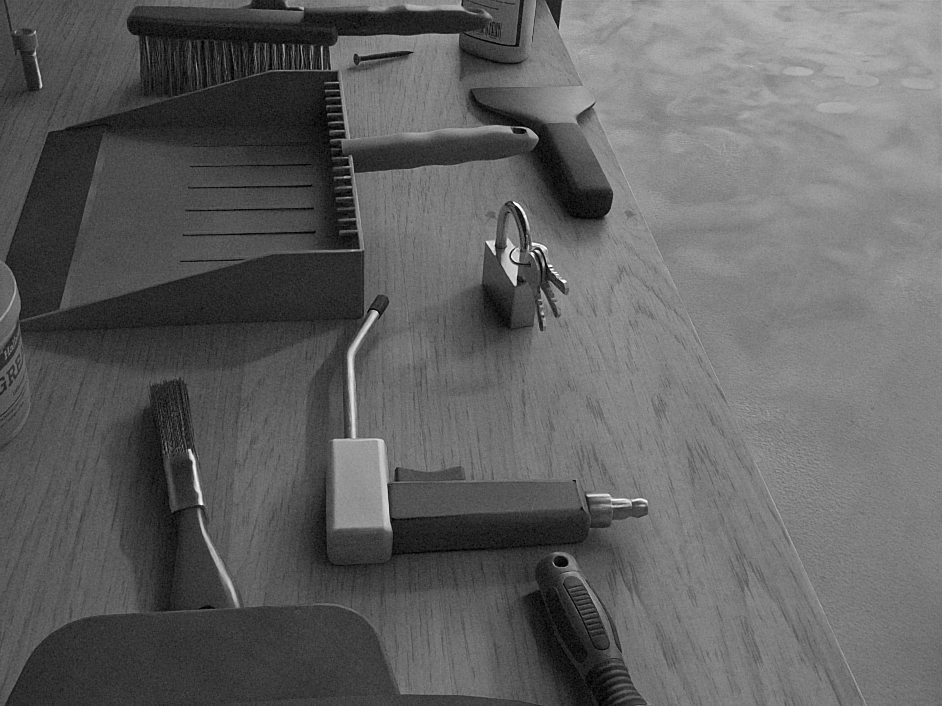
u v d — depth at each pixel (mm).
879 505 815
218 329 614
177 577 458
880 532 792
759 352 956
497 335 626
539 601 475
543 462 545
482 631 461
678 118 1320
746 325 987
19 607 456
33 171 739
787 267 1069
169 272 648
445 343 617
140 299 599
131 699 306
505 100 857
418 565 487
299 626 330
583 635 435
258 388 576
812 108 1367
